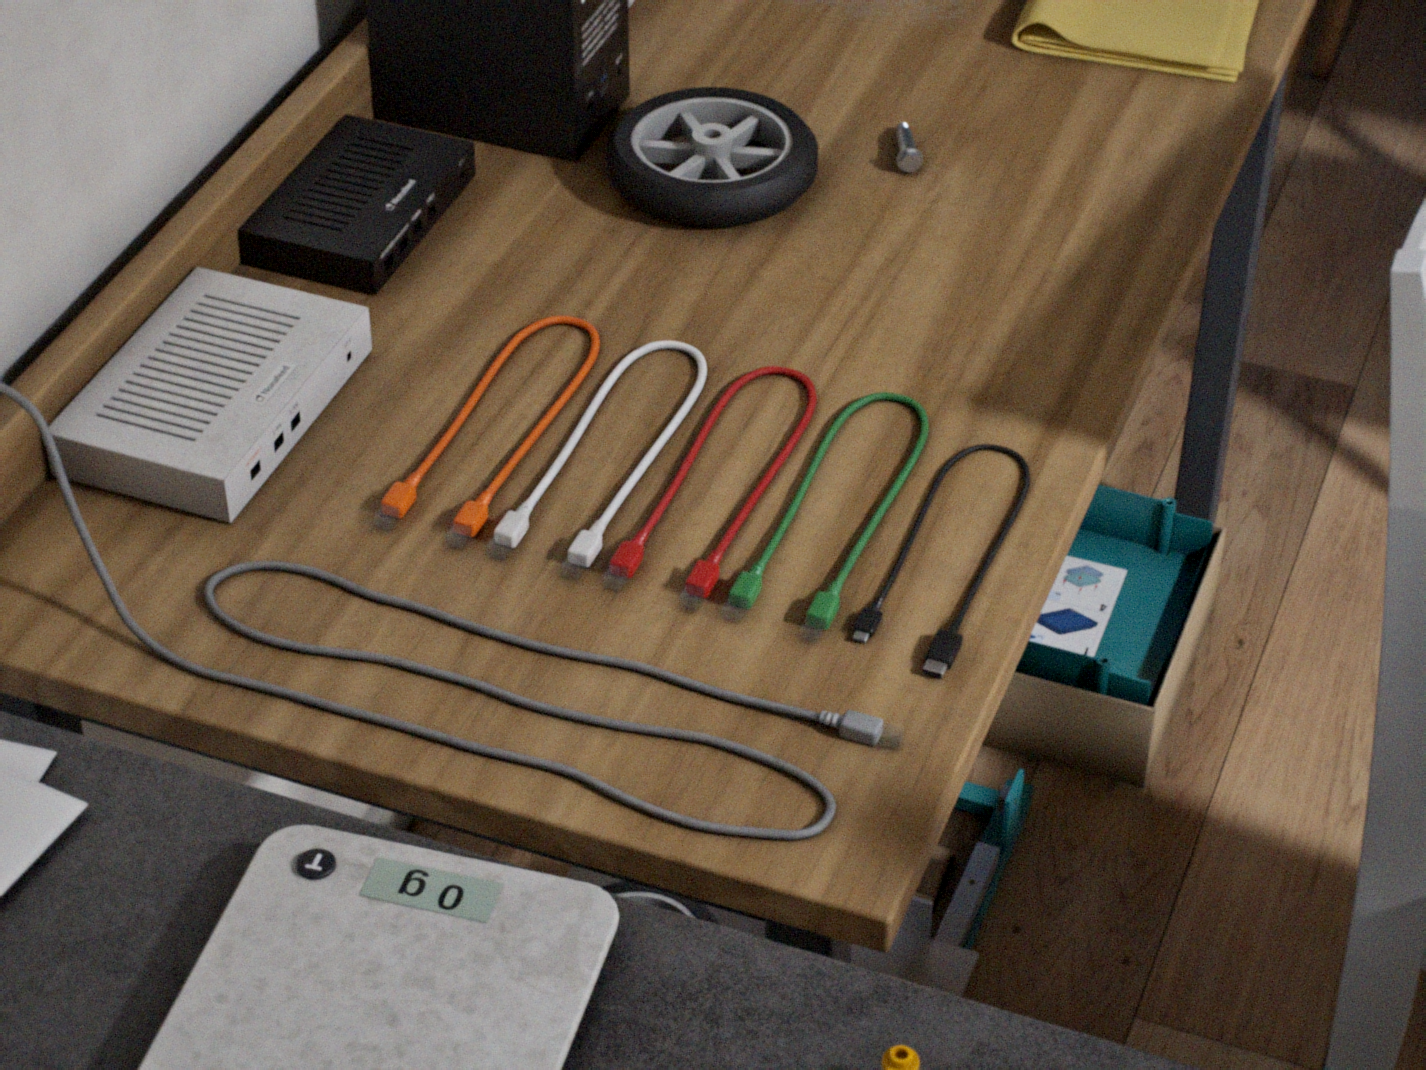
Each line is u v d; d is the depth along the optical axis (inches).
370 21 77.93
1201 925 96.32
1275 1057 91.92
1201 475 108.05
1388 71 139.83
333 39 80.16
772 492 67.13
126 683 62.00
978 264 74.49
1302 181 132.13
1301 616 108.54
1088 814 100.33
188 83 72.81
